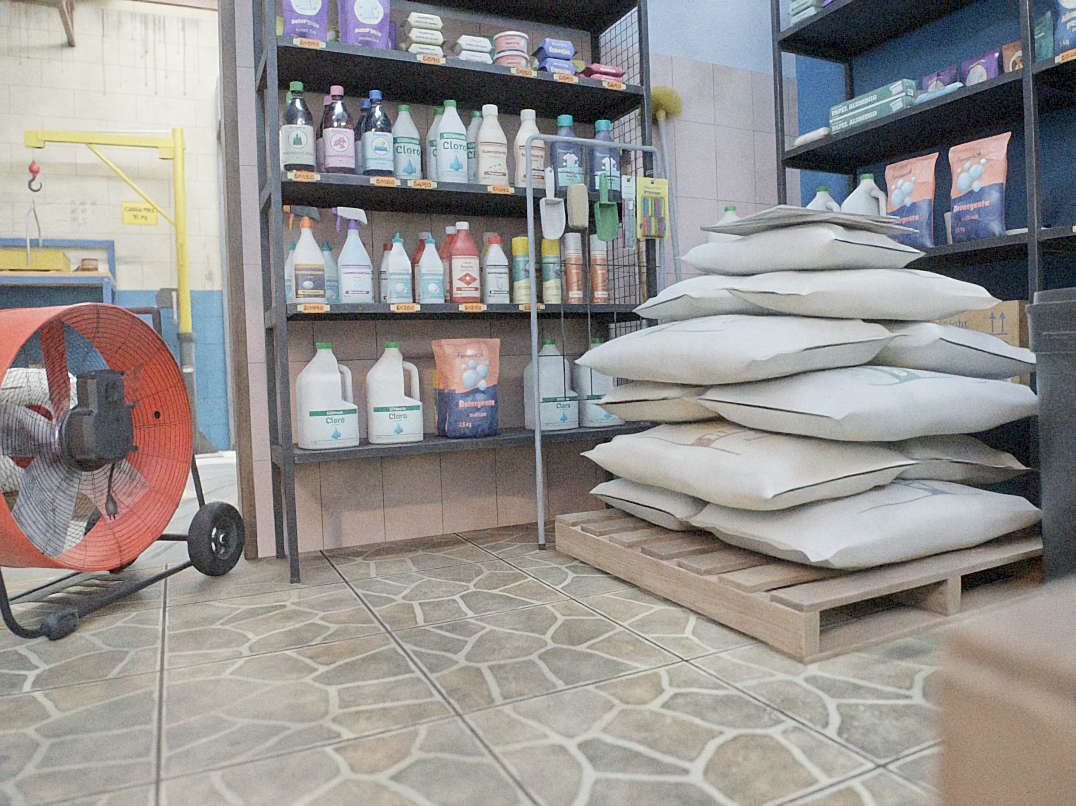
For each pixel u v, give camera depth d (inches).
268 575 83.94
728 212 113.01
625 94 100.08
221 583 81.12
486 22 103.04
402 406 87.05
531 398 97.48
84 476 75.67
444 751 43.97
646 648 59.01
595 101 102.48
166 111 213.88
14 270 182.49
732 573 62.74
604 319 109.73
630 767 41.49
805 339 63.32
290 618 68.93
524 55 91.65
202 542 80.37
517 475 106.70
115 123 208.34
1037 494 78.04
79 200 205.17
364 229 96.62
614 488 86.44
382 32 84.61
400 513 99.65
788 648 55.44
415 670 56.18
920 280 66.90
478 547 94.25
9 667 57.89
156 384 83.96
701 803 37.71
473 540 98.15
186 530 109.68
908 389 62.35
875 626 59.85
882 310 66.03
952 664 12.64
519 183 92.19
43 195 201.35
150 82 211.80
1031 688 11.34
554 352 97.99
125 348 81.56
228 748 44.79
